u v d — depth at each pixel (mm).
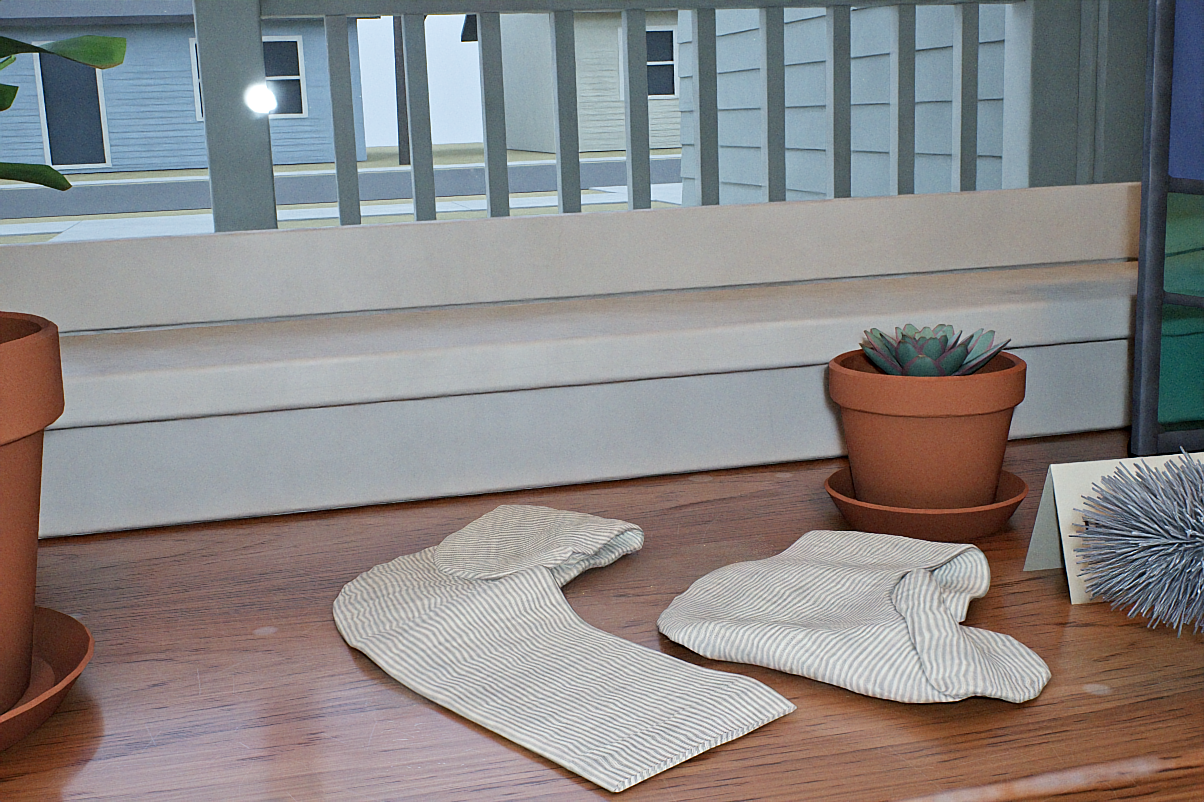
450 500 721
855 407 625
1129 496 454
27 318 494
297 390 665
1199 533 439
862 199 883
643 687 468
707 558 612
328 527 681
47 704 452
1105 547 463
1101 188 923
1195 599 441
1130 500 448
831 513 673
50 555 653
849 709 454
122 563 637
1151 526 437
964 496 626
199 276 790
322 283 808
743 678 464
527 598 530
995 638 500
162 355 687
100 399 644
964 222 903
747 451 758
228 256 792
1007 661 479
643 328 715
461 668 489
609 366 702
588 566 592
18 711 437
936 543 557
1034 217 915
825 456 772
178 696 485
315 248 804
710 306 785
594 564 596
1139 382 637
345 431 701
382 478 710
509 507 657
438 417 712
